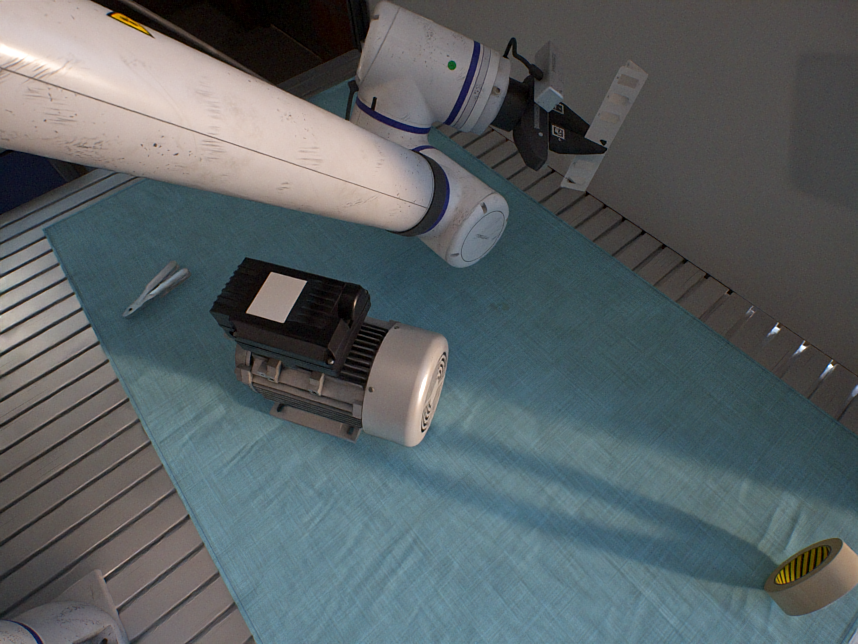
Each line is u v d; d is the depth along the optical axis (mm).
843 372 792
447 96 555
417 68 534
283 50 2814
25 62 211
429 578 652
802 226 722
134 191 1086
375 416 640
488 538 676
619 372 805
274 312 591
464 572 654
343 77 1312
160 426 782
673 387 787
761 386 783
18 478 745
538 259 940
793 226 733
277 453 752
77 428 786
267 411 790
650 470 718
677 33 705
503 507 697
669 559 654
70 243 1007
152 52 256
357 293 604
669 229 920
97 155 259
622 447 738
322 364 583
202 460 750
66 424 791
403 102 556
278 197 361
